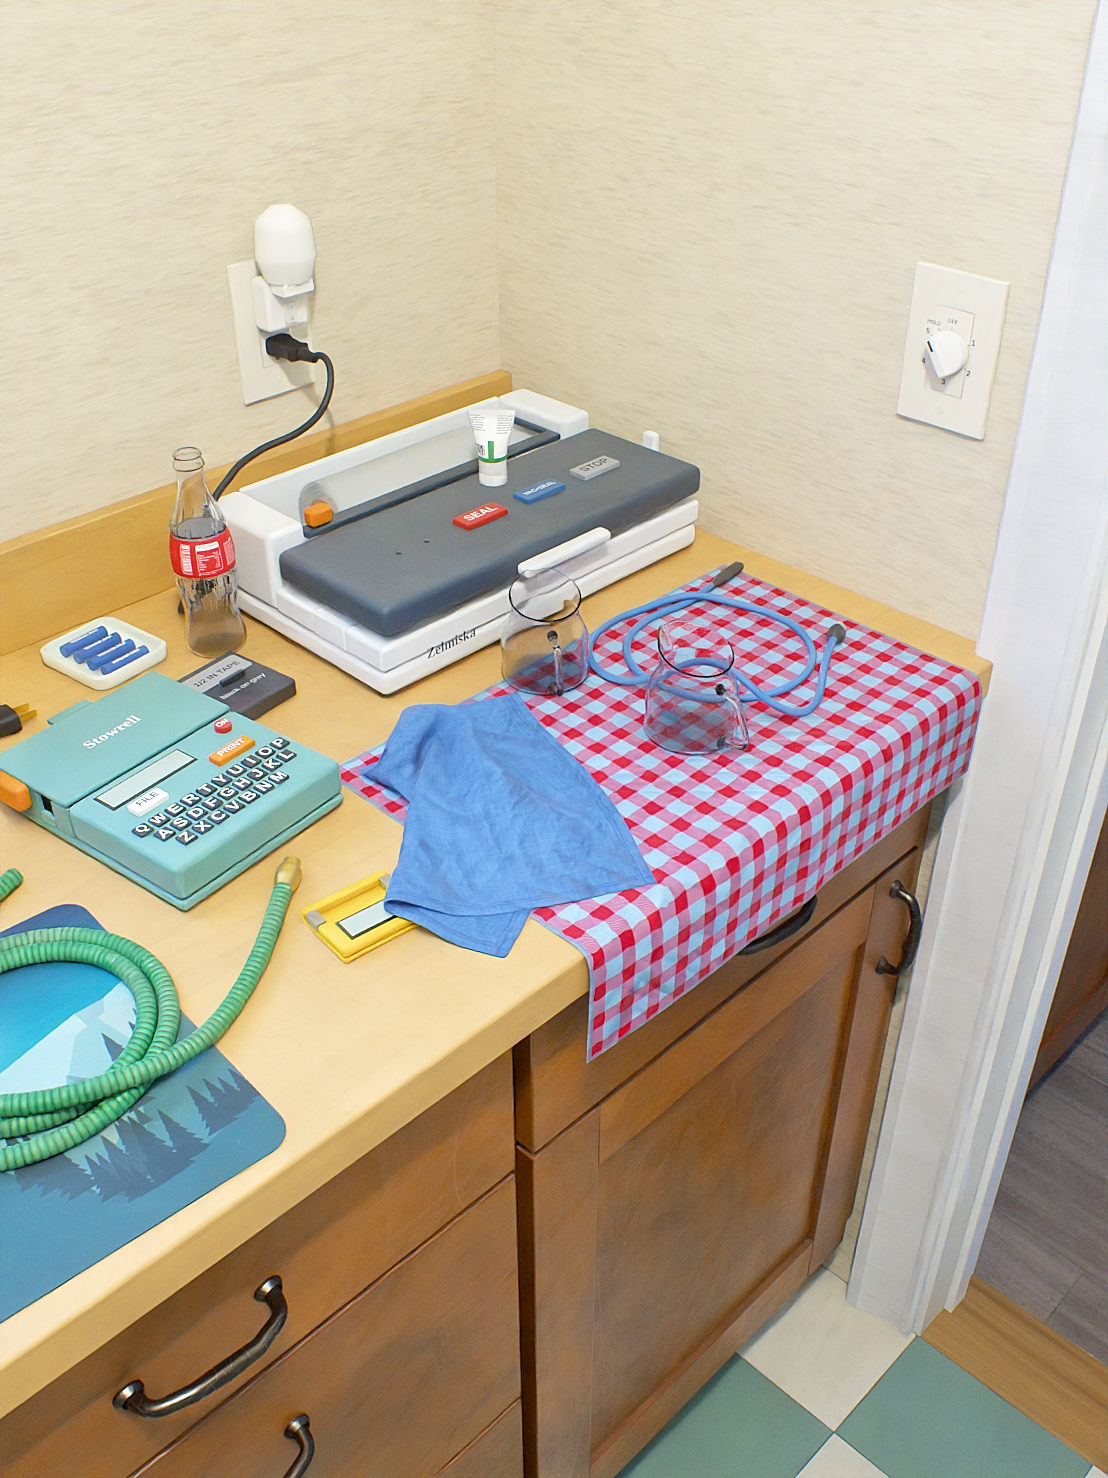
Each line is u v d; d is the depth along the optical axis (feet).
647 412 4.454
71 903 3.008
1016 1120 5.106
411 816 3.187
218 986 2.803
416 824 3.164
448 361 4.677
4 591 3.773
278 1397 2.919
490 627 3.809
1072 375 3.339
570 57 4.084
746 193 3.848
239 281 3.958
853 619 4.008
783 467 4.154
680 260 4.108
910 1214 5.089
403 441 4.311
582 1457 4.323
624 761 3.431
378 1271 3.000
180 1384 2.650
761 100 3.693
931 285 3.543
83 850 3.125
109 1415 2.531
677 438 4.408
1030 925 4.217
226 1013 2.683
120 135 3.553
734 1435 5.101
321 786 3.190
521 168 4.405
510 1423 3.824
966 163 3.363
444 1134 2.966
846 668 3.784
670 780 3.366
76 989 2.789
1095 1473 4.968
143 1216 2.348
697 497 4.451
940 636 3.930
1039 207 3.280
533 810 3.192
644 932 2.976
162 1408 2.502
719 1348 4.835
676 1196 4.071
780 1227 4.848
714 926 3.179
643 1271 4.125
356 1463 3.283
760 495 4.262
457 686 3.718
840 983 4.314
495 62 4.298
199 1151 2.461
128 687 3.468
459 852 3.133
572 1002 3.127
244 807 3.068
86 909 2.986
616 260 4.284
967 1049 4.547
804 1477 4.970
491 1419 3.725
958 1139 4.757
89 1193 2.386
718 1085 3.961
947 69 3.298
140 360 3.858
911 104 3.400
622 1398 4.434
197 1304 2.587
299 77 3.850
